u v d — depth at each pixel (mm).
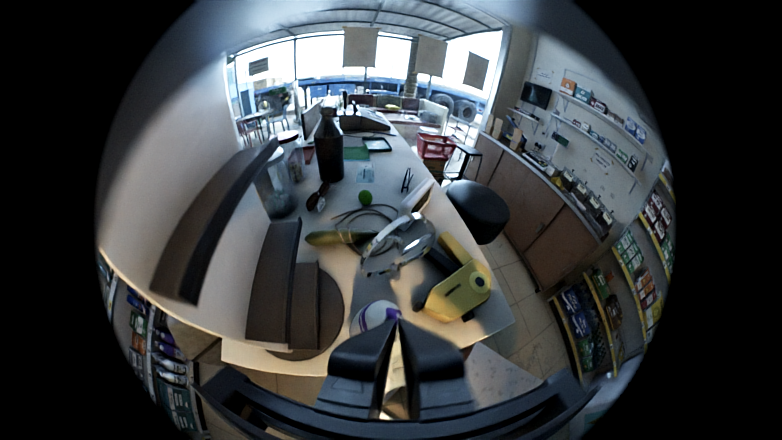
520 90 1409
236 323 104
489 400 250
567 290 925
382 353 63
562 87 735
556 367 641
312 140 814
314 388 685
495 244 1642
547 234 1125
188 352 220
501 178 1661
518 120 1640
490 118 1618
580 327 662
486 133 1748
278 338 118
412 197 397
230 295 108
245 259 144
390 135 972
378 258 372
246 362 176
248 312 127
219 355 367
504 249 1600
